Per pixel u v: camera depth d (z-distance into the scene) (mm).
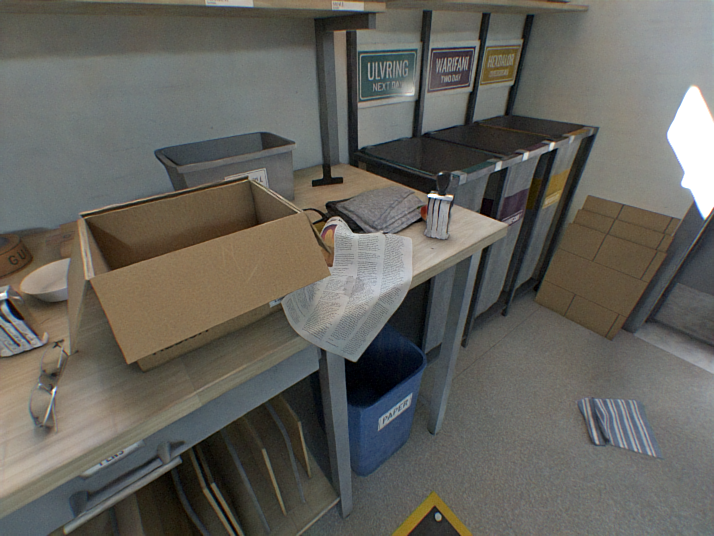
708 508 1055
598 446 1222
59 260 614
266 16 822
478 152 1175
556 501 1080
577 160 1607
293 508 933
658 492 1095
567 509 1061
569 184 1673
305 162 1154
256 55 916
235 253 417
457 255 671
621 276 1562
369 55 1097
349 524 1041
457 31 1322
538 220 1587
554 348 1612
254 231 433
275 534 885
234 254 416
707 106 1217
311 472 1011
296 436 910
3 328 458
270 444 1084
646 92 1331
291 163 841
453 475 1151
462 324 951
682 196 1358
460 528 1024
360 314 539
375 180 1022
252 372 455
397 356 1166
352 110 1134
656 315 1715
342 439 797
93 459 362
